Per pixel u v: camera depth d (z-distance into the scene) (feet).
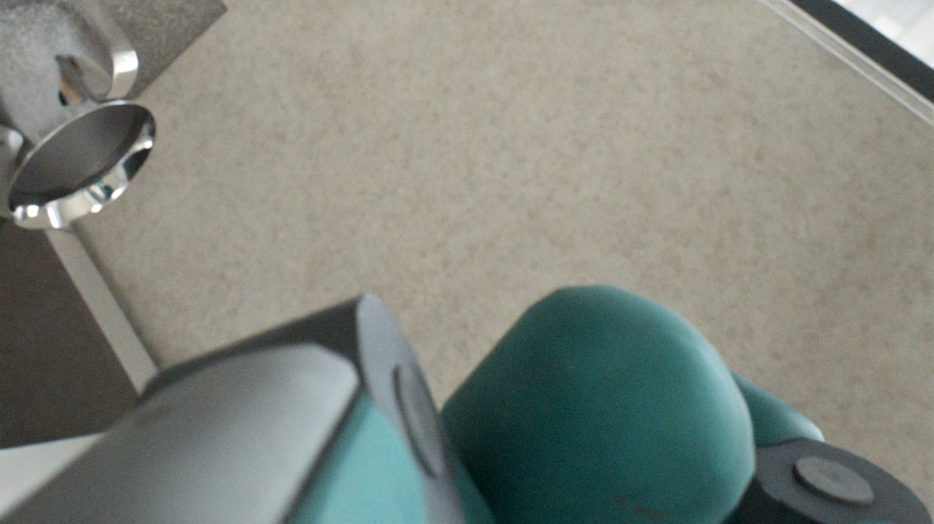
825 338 1.563
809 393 1.545
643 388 0.209
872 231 1.591
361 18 2.136
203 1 2.185
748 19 1.796
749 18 1.796
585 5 1.935
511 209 1.846
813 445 0.297
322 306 1.929
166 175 2.194
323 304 1.930
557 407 0.215
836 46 1.717
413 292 1.865
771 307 1.610
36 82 1.628
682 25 1.842
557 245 1.787
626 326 0.222
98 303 1.941
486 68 1.972
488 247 1.838
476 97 1.958
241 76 2.209
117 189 1.828
